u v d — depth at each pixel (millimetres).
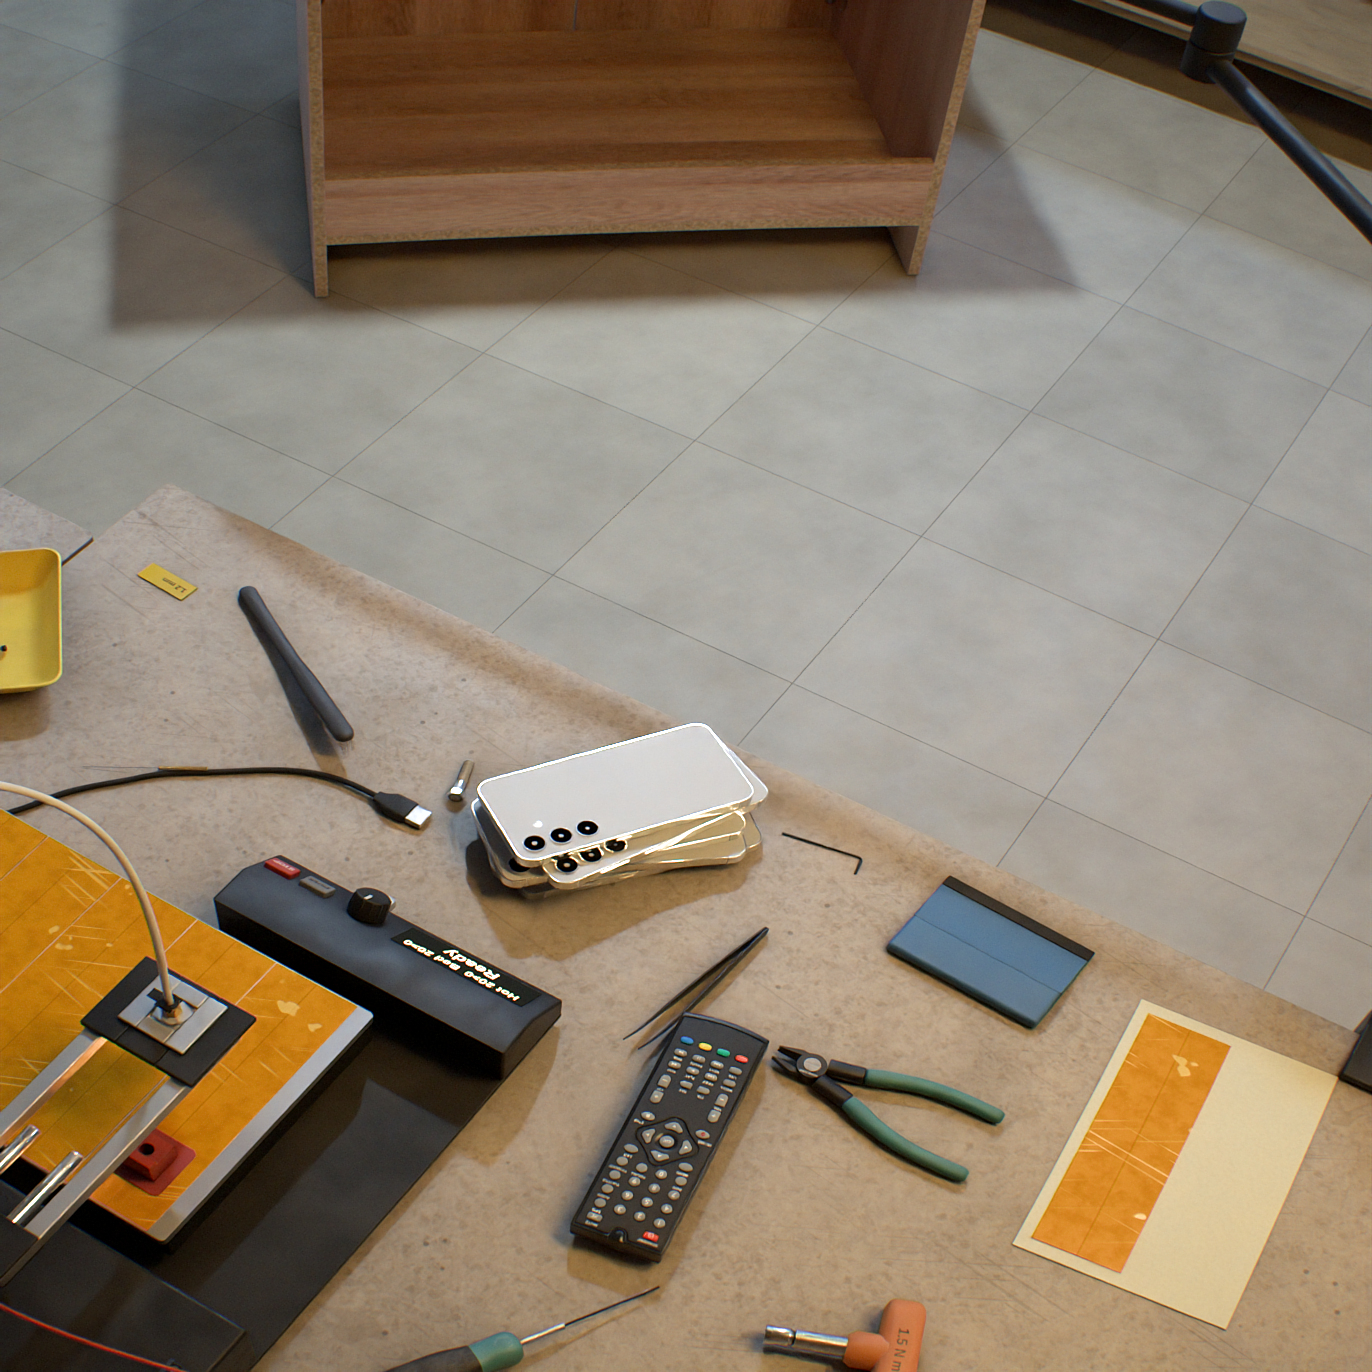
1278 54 2990
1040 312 2801
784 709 2286
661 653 2326
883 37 2805
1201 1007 1206
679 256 2813
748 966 1201
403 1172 1082
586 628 2341
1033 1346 1052
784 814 1277
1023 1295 1073
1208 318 2831
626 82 2898
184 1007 999
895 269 2836
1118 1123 1147
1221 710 2341
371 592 1370
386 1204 1069
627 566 2411
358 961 1126
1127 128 3146
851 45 2961
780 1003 1186
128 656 1316
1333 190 1070
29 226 2755
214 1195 1031
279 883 1158
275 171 2878
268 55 3085
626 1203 1070
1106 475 2589
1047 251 2899
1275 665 2396
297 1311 1022
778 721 2274
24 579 1340
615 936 1207
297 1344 1019
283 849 1227
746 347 2694
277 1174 1074
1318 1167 1138
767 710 2283
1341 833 2235
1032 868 2169
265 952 1163
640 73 2918
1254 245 2964
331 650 1334
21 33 3092
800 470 2544
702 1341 1041
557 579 2388
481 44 2940
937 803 2217
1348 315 2872
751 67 2954
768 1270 1072
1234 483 2603
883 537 2479
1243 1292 1081
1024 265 2871
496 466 2504
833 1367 1037
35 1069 1058
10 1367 932
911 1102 1148
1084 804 2233
